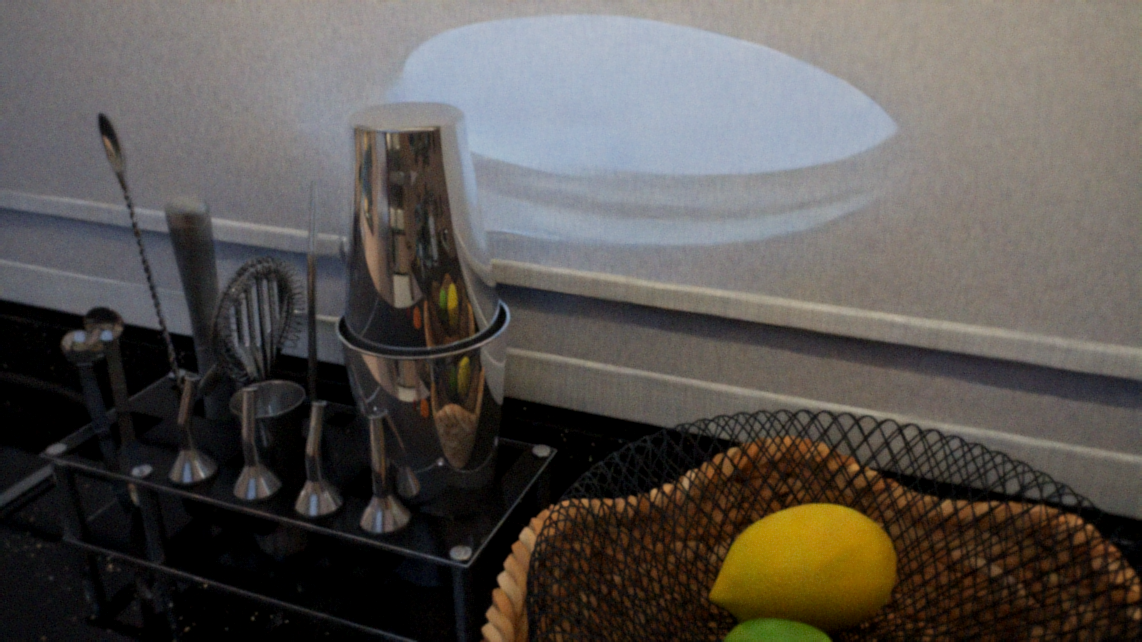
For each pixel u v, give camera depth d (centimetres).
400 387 51.6
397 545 52.6
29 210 73.2
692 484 51.9
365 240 49.9
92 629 56.5
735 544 44.9
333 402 68.8
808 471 54.5
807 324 54.1
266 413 61.4
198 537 63.4
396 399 52.0
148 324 74.3
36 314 78.6
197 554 61.9
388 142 47.7
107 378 76.6
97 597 58.9
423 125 47.8
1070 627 47.2
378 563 54.8
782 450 53.9
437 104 51.8
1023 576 47.7
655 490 54.2
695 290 55.9
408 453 53.8
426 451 53.7
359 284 50.9
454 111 50.3
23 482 69.0
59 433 75.7
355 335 52.1
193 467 57.7
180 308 72.4
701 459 59.4
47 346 77.8
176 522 64.8
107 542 63.0
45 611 57.9
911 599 51.3
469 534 53.4
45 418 77.8
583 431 62.0
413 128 47.6
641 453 60.9
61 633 56.2
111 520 65.1
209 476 58.2
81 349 57.7
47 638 55.9
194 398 57.0
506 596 45.1
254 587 59.0
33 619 57.3
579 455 62.7
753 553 43.4
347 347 52.3
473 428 54.2
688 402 59.6
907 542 53.7
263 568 60.6
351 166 49.7
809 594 42.1
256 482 56.2
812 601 42.1
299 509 54.9
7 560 62.1
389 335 50.8
